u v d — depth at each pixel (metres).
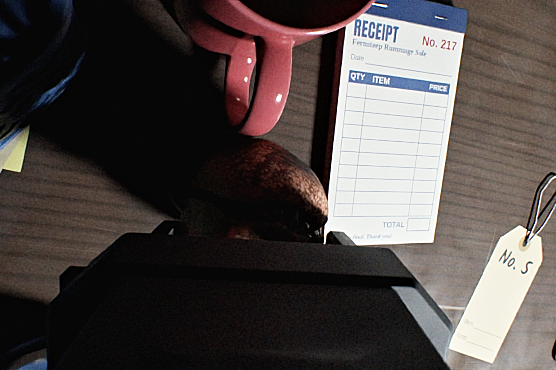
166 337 0.079
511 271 0.332
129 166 0.216
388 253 0.128
